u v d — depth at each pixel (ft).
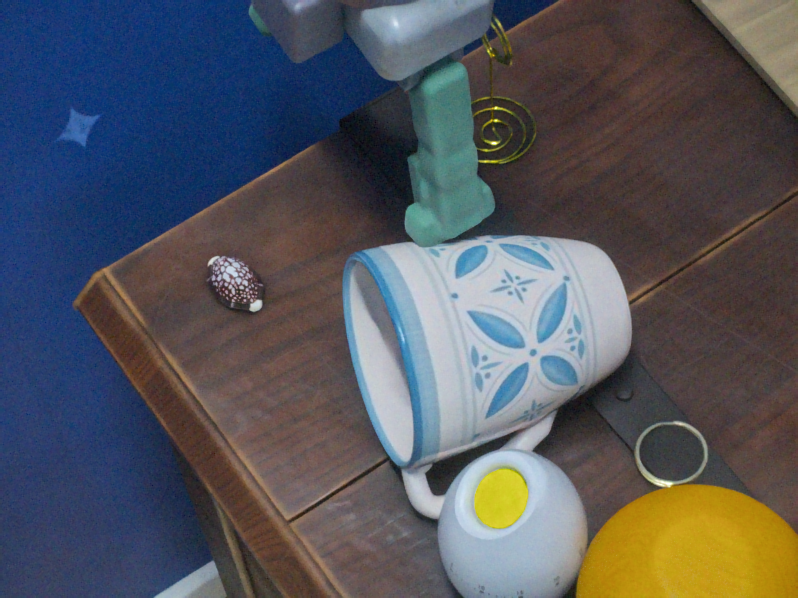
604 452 2.693
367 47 2.292
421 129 2.425
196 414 2.774
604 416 2.712
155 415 2.823
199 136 3.136
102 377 3.463
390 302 2.489
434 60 2.317
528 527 2.377
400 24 2.230
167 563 4.106
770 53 2.986
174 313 2.860
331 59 3.197
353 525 2.662
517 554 2.396
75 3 2.747
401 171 2.954
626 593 2.366
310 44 2.311
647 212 2.894
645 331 2.789
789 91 2.946
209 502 3.324
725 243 2.858
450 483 2.685
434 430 2.511
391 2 2.231
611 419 2.708
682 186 2.914
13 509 3.598
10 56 2.745
